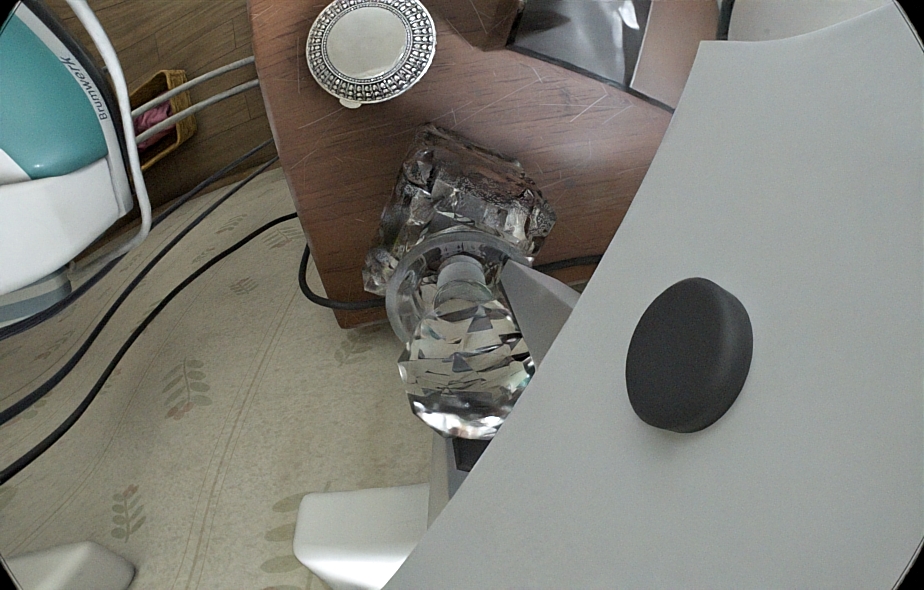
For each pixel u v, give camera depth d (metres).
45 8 0.153
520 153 0.214
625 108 0.203
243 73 0.911
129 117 0.185
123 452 0.204
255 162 1.031
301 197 0.219
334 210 0.223
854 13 0.102
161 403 0.250
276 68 0.185
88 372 0.311
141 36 0.780
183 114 0.757
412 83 0.180
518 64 0.192
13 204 0.130
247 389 0.251
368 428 0.207
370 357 0.258
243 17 0.826
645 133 0.210
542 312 0.078
